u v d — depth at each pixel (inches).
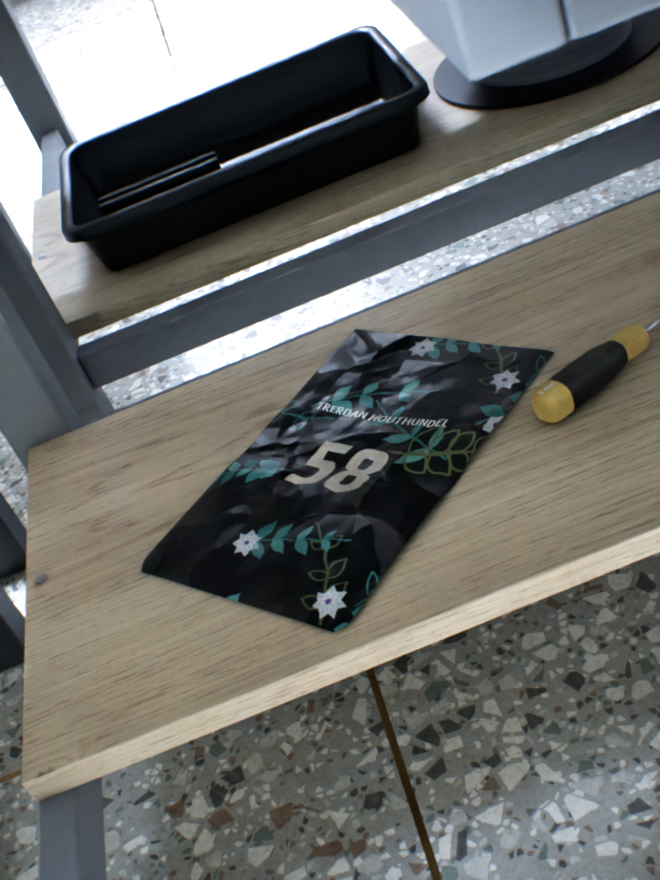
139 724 21.00
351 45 40.60
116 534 25.65
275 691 20.86
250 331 44.46
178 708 20.99
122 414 29.49
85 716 21.60
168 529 25.18
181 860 26.73
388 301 30.74
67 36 87.60
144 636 22.78
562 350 25.59
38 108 50.49
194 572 23.53
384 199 34.49
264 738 28.73
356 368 27.51
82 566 25.15
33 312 32.38
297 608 21.80
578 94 35.34
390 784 26.50
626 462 22.18
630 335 24.24
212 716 20.87
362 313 29.52
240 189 35.27
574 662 27.48
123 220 34.55
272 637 21.62
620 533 20.81
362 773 26.98
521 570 20.89
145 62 75.97
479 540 21.83
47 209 42.23
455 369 26.24
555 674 27.38
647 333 24.40
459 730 27.03
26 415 29.21
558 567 20.67
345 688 29.14
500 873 23.94
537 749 25.95
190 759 28.98
